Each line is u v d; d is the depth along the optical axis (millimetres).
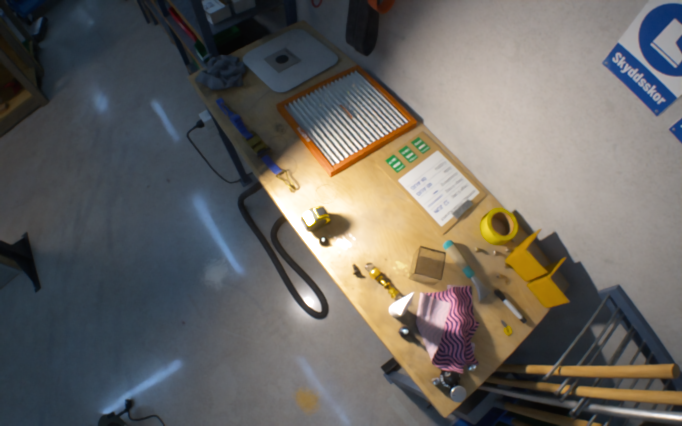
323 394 1579
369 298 903
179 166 2086
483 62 760
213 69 1178
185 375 1586
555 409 1422
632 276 686
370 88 1176
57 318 1654
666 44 376
